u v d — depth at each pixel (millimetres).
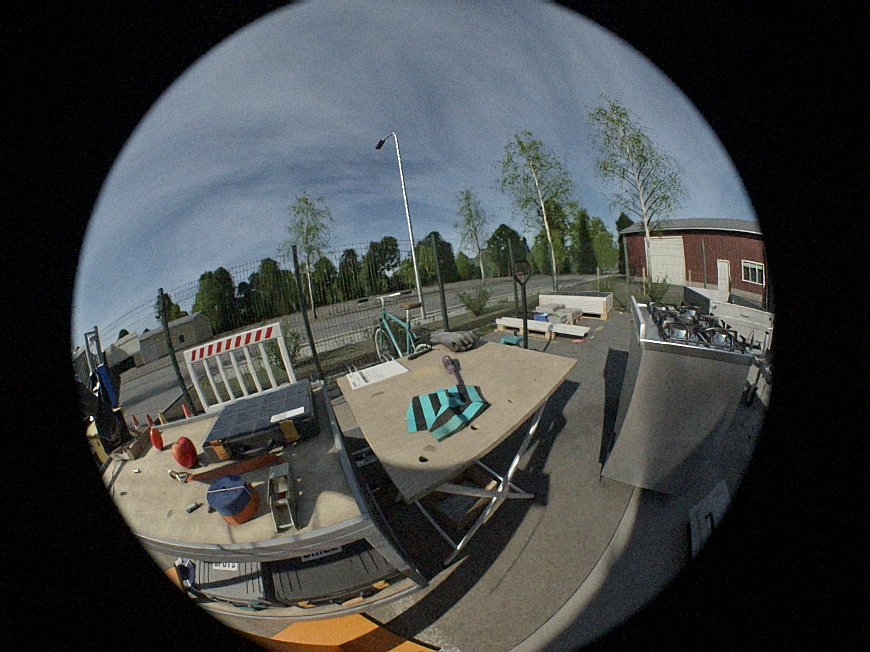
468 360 756
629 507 423
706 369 232
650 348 443
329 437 416
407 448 369
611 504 507
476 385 570
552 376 523
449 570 487
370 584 290
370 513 228
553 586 266
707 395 216
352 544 418
